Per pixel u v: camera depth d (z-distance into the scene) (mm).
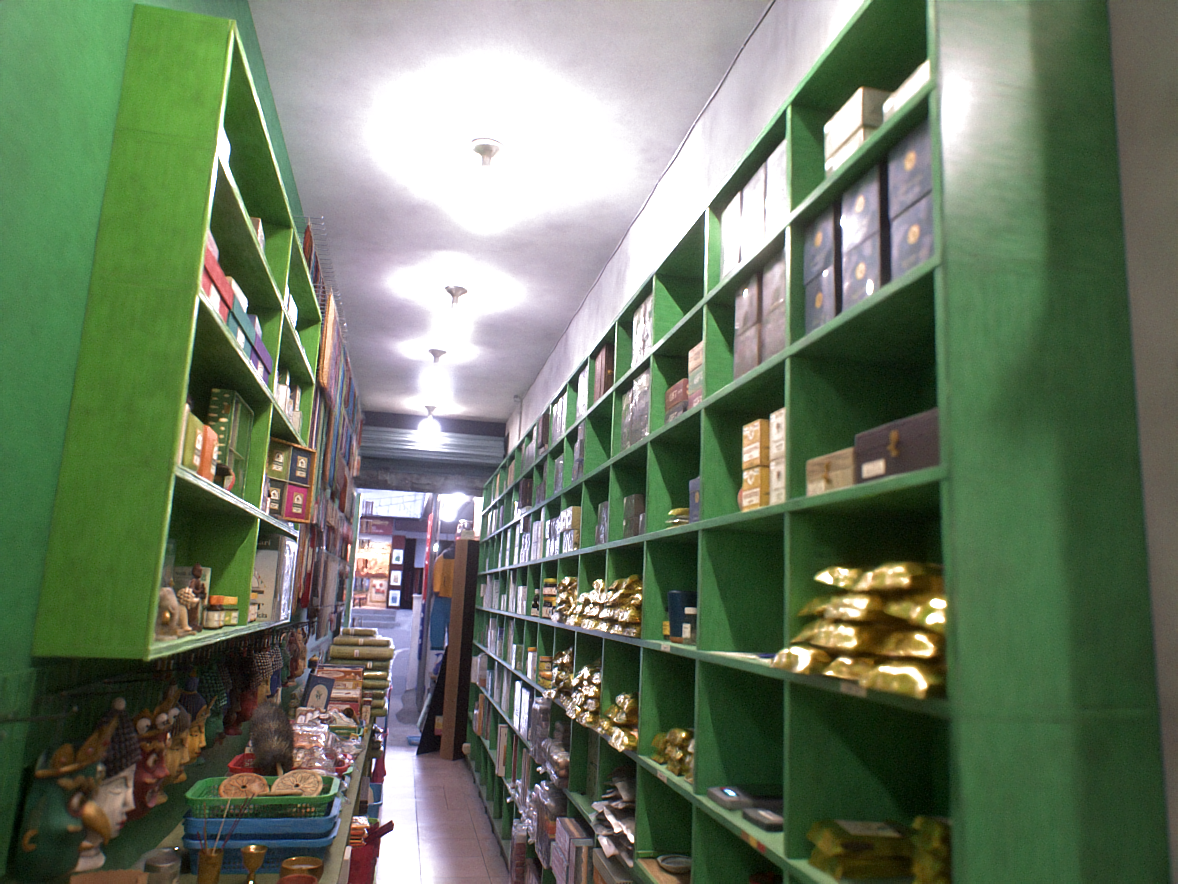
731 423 1949
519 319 5235
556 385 5521
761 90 2388
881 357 1494
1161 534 1061
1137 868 999
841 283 1419
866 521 1490
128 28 1577
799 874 1315
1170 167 1093
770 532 1892
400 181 3540
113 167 1536
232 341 1836
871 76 1509
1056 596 1037
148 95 1571
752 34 2488
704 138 2867
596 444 3261
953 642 1000
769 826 1521
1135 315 1128
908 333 1360
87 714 1665
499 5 2456
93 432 1455
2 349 1205
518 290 4739
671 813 2210
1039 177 1139
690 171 2994
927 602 1083
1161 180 1105
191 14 1614
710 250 2012
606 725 2526
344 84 2877
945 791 1399
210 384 2241
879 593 1277
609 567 2738
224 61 1613
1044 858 976
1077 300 1119
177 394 1494
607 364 3114
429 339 5738
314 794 2262
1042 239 1123
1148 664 1049
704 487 1908
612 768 2634
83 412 1457
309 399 3334
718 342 1976
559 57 2679
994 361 1075
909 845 1292
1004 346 1082
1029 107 1156
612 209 3704
